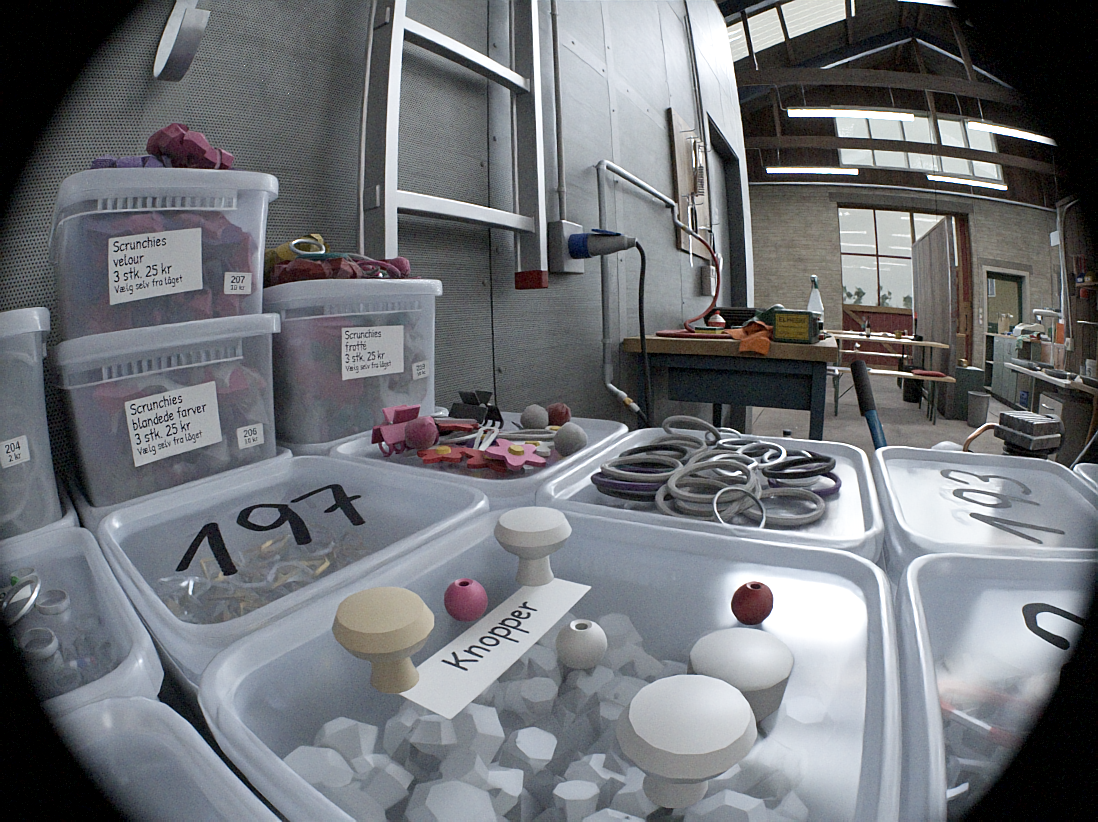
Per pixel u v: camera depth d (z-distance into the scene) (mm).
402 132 705
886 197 7262
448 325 854
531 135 907
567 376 1220
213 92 425
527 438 384
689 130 1859
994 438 3331
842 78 4125
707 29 2579
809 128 7724
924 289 5221
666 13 1828
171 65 317
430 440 383
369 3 583
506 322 995
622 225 1442
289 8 472
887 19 4980
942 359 4374
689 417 366
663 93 1757
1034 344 3793
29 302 289
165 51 338
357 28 580
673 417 373
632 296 1536
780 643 129
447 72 764
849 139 6214
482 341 936
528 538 189
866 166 7319
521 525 194
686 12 2121
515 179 941
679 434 387
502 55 886
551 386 1160
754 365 1302
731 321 1960
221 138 454
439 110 765
